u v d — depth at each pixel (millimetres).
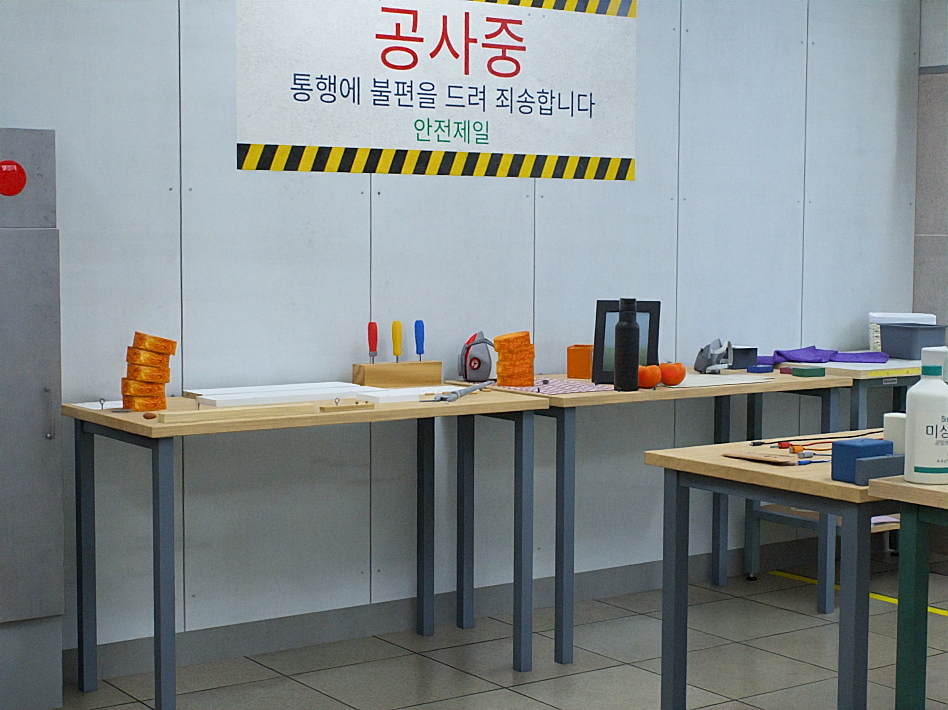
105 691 4396
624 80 5455
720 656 4791
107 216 4434
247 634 4765
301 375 4816
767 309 5917
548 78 5270
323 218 4824
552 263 5331
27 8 4267
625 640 4974
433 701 4321
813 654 4819
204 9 4558
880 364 5543
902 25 6236
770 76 5847
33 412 4121
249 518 4748
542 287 5314
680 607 3478
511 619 5235
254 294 4709
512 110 5196
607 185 5444
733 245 5797
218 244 4632
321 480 4880
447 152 5062
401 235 4986
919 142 6320
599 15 5375
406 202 4988
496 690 4427
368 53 4874
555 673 4600
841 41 6047
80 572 4362
